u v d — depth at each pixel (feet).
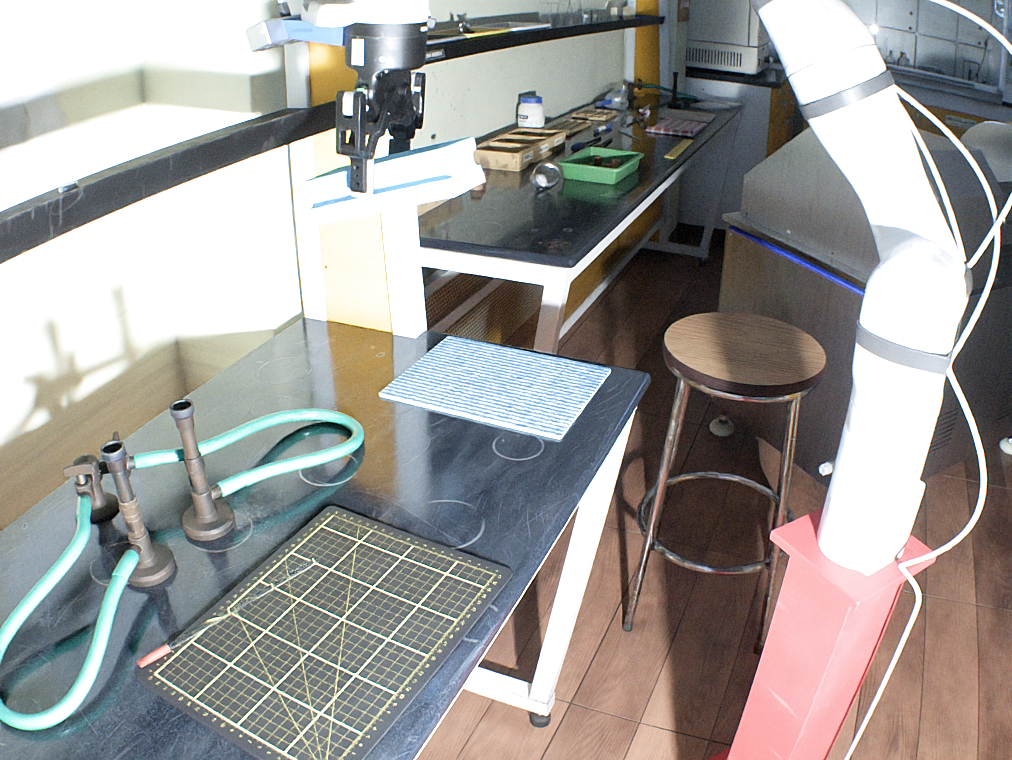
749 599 6.052
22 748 1.729
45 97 3.248
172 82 3.747
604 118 9.337
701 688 5.266
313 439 3.185
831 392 6.387
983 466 2.055
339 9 2.042
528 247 5.195
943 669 5.181
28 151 3.244
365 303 4.067
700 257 12.943
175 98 3.784
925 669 5.208
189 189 4.006
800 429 6.837
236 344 4.347
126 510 2.306
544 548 2.637
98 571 2.421
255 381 3.609
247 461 3.037
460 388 3.531
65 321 3.719
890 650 5.428
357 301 4.083
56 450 3.794
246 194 3.862
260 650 2.162
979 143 6.585
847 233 6.023
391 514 2.768
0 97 2.993
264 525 2.693
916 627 5.612
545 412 3.354
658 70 11.458
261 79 3.622
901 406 2.215
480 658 2.236
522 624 5.883
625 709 5.130
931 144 5.481
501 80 7.976
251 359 3.804
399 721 1.974
